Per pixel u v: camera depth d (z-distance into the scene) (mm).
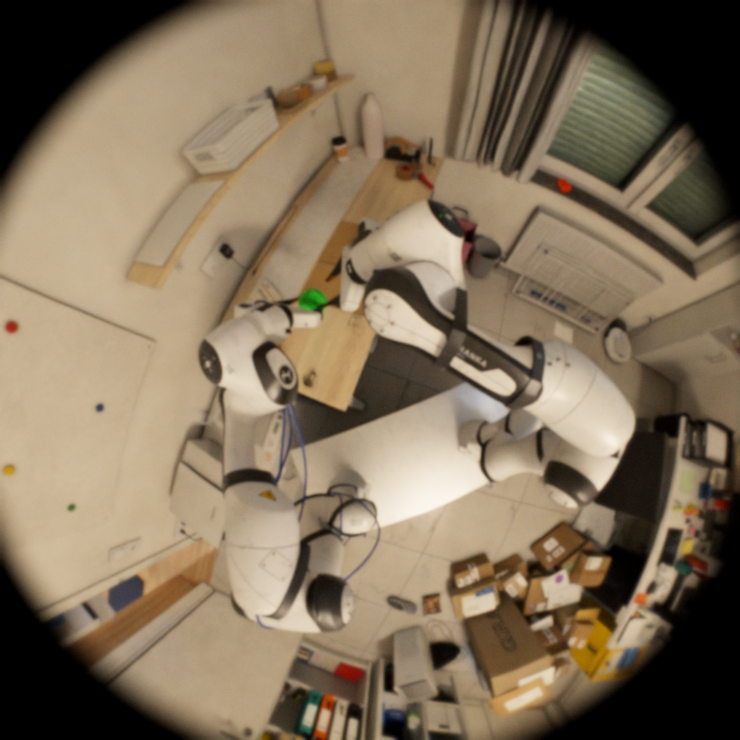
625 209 854
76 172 246
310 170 1113
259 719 517
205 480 844
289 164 944
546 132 597
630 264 986
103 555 523
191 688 559
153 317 655
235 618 1241
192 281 770
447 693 969
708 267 636
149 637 745
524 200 1157
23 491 266
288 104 584
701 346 858
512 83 487
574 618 855
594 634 762
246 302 996
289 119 588
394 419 981
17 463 258
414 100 828
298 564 260
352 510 576
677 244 752
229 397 395
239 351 330
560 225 1097
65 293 342
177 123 397
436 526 1490
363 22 478
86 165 258
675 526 631
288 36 453
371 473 944
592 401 207
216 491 825
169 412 848
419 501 899
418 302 257
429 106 836
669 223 711
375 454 959
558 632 828
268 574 224
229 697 594
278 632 1231
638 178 644
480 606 1103
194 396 984
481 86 560
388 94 831
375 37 541
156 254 483
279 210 1064
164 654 690
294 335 935
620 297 1269
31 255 232
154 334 682
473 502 1498
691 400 1170
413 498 905
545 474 305
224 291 964
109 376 532
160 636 803
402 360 1768
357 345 900
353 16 455
